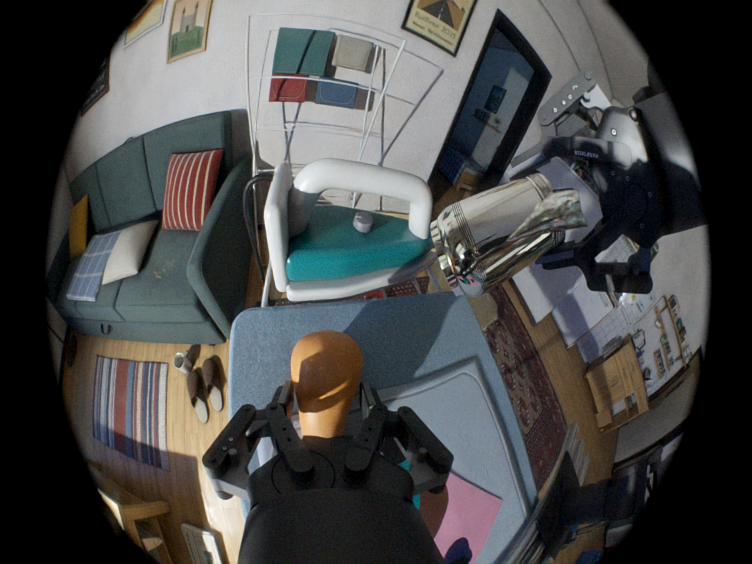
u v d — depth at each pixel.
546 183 0.094
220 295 0.637
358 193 1.498
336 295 0.251
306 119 0.972
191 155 0.606
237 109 0.751
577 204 0.067
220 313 0.657
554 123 0.078
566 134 1.166
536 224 0.097
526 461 0.174
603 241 0.069
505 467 0.167
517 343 1.540
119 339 0.459
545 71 0.794
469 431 0.193
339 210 0.265
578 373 1.591
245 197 0.172
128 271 0.411
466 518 0.125
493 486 0.151
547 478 0.789
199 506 0.333
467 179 3.126
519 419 1.094
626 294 1.166
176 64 0.321
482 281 0.128
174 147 0.560
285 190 0.175
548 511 0.101
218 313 0.648
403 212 1.771
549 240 0.102
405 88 0.970
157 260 0.560
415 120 1.154
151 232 0.572
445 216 0.139
